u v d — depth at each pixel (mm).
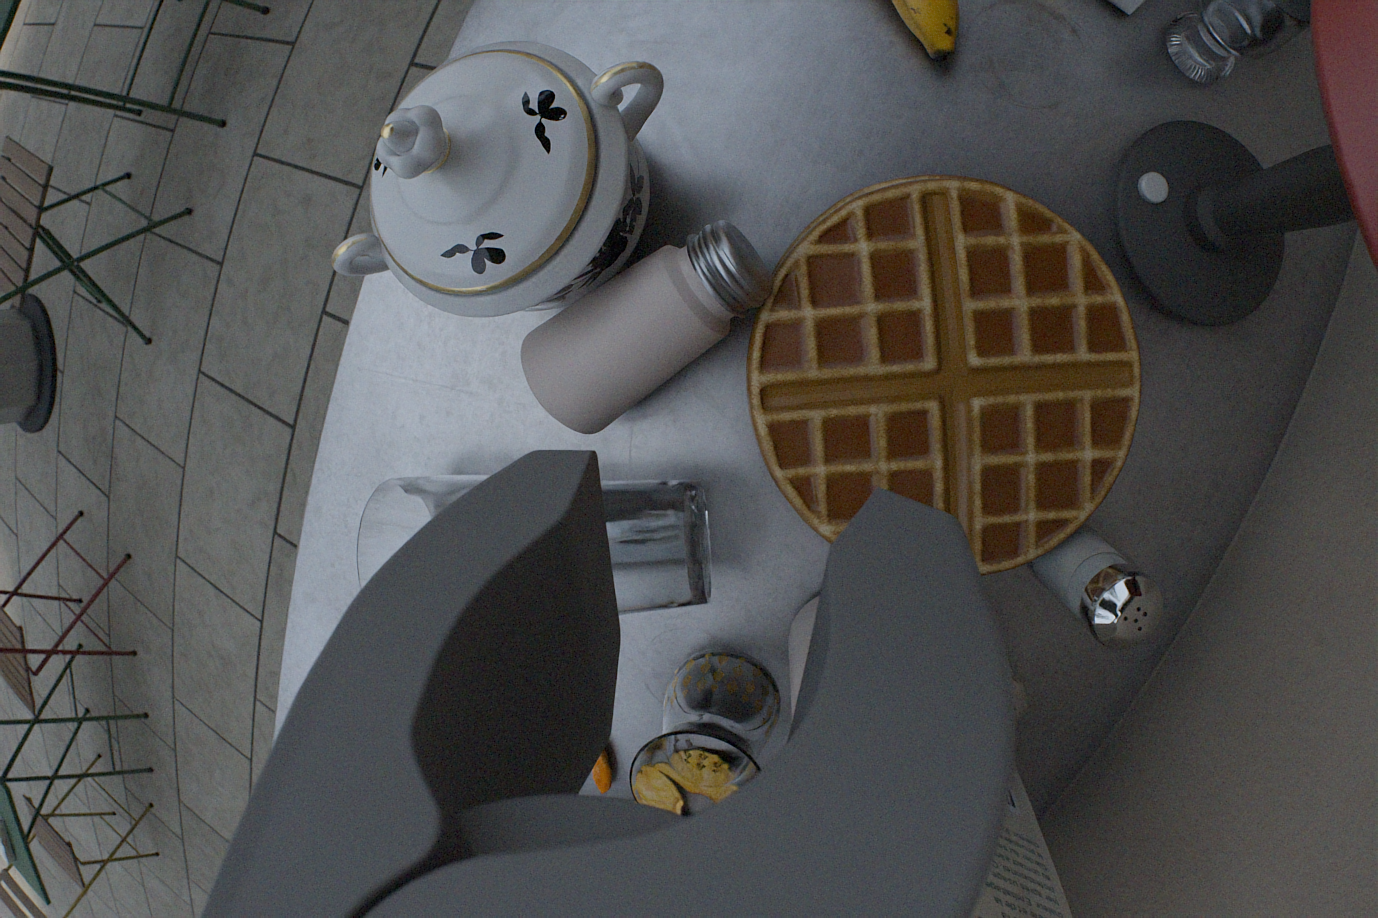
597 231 225
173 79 1342
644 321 251
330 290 1355
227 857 52
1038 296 238
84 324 1601
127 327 1548
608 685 142
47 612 2015
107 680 1968
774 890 52
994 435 256
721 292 245
